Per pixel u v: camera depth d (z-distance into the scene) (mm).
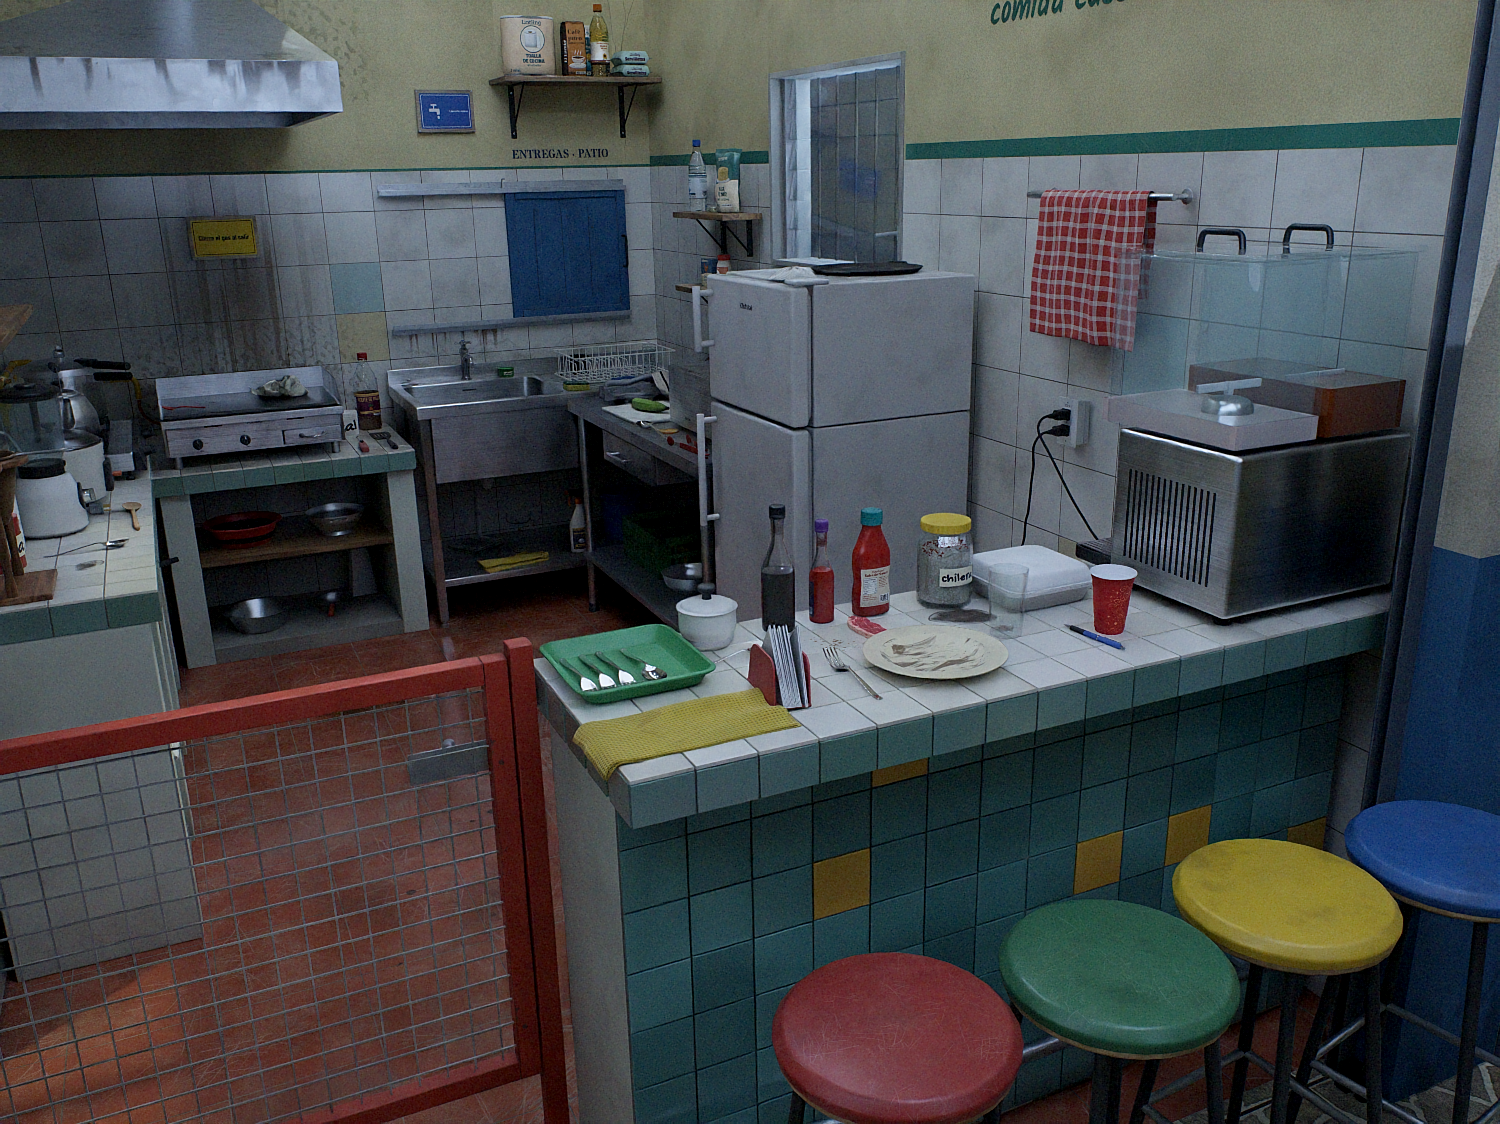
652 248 5613
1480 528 2056
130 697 2792
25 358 4691
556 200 5350
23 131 4498
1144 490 2308
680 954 1963
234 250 4874
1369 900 1866
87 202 4640
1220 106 2602
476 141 5169
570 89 5274
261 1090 2505
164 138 4691
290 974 2867
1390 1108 2058
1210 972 1709
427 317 5275
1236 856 1989
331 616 5016
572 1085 2501
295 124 4571
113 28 3674
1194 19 2630
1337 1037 2222
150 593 2753
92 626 2719
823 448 3336
